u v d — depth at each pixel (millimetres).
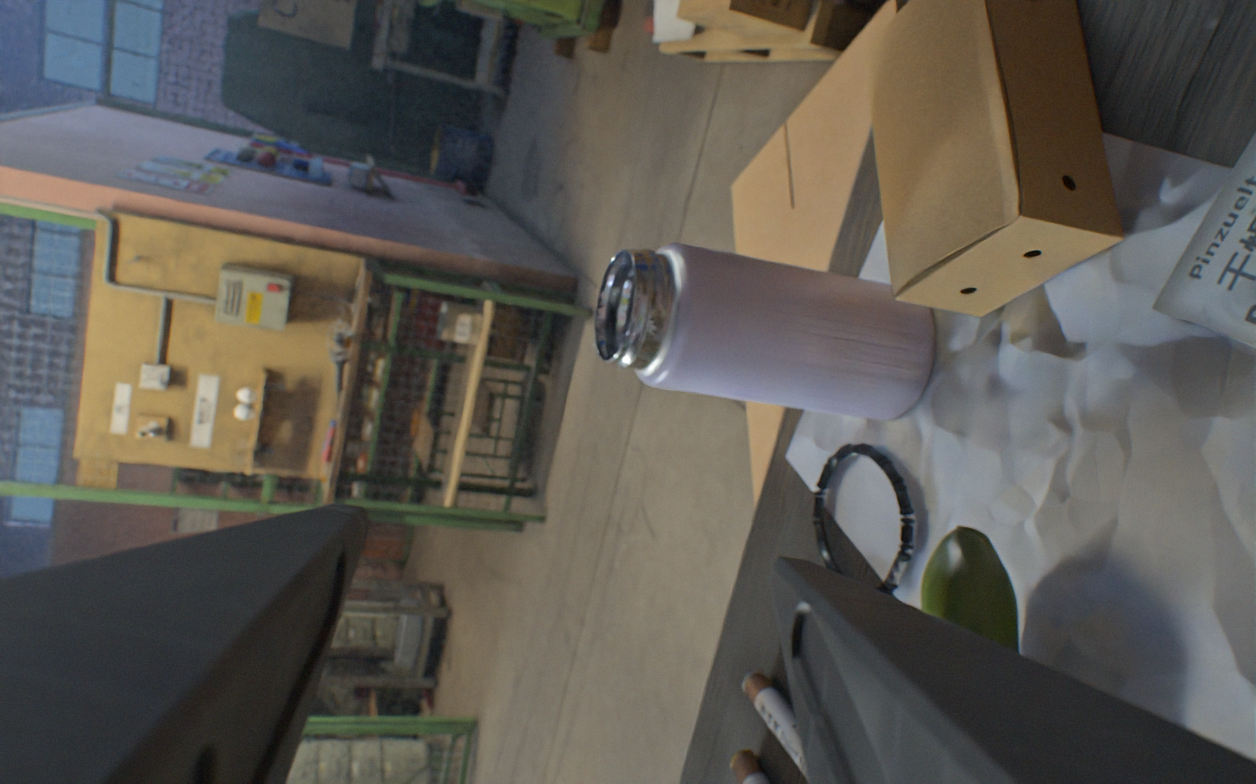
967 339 402
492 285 3687
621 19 3876
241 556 74
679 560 2608
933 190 357
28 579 63
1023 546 358
